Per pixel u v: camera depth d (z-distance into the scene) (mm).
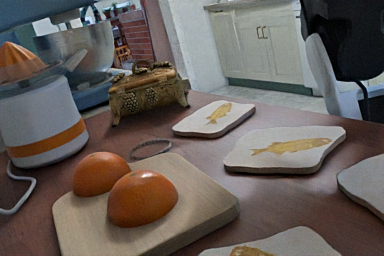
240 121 583
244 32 3557
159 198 363
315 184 376
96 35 895
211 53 4041
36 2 845
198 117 630
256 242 305
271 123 550
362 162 375
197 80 4013
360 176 353
